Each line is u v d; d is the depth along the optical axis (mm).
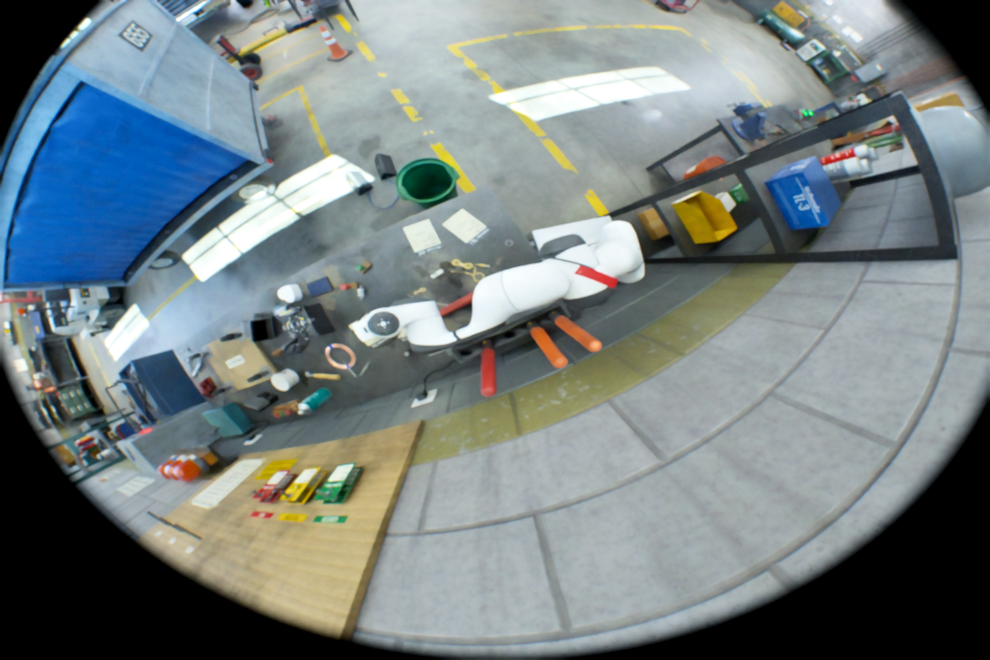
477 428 465
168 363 986
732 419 220
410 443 442
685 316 566
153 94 381
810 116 1137
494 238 912
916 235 174
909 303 128
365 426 617
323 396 780
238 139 1011
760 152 407
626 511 153
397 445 444
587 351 644
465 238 903
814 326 266
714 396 279
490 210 916
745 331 378
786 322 325
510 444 374
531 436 379
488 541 152
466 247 904
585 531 140
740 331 388
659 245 1333
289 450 492
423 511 231
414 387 859
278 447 550
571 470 260
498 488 261
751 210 942
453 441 436
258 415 790
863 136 852
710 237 808
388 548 142
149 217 882
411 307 536
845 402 120
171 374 956
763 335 335
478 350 791
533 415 449
